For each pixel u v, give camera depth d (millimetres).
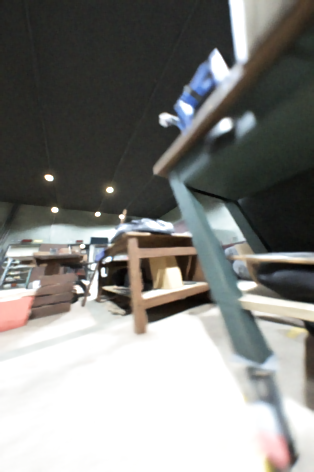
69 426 237
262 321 535
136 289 627
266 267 288
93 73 2266
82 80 2333
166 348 430
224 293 282
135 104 2757
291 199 543
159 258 931
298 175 536
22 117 2762
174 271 864
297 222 518
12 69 2127
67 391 310
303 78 226
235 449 185
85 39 1930
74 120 2919
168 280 815
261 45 257
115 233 920
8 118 2752
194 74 2415
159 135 3466
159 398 269
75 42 1946
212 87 2624
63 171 4289
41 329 717
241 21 244
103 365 384
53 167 4091
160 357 391
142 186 5538
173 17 1836
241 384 280
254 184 506
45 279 1059
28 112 2691
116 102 2690
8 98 2455
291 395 247
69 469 184
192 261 1026
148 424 227
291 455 164
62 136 3222
